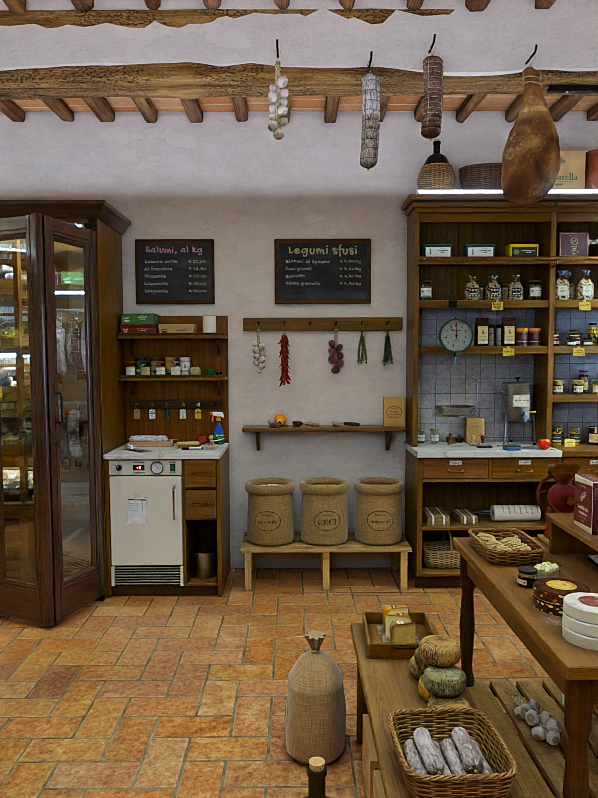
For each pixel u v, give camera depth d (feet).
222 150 14.786
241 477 15.303
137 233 14.900
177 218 14.883
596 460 13.765
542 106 9.729
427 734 5.659
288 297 14.949
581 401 14.344
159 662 10.679
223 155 14.794
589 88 10.451
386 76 10.142
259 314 15.045
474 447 14.224
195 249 14.871
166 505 13.457
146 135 14.752
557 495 8.148
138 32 10.046
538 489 8.433
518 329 14.378
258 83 10.301
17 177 14.796
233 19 10.003
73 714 9.127
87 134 14.741
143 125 14.736
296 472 15.304
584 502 7.129
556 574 6.911
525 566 6.825
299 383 15.161
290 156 14.805
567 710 5.152
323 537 14.054
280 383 14.874
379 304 15.048
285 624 12.183
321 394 15.182
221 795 7.434
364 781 7.525
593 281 15.000
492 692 8.518
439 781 5.044
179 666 10.537
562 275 14.391
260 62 10.058
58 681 10.061
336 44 10.043
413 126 14.778
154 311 15.024
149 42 10.056
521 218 14.063
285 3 9.824
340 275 14.923
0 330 13.678
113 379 14.165
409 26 10.029
